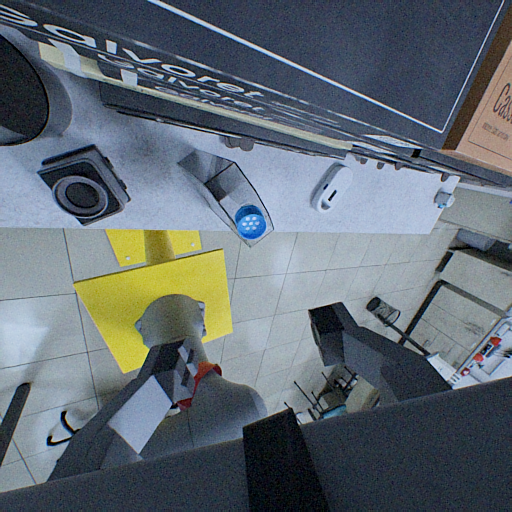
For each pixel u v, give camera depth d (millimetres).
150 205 411
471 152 284
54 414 1515
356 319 2863
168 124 356
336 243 1990
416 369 61
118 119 336
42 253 1065
